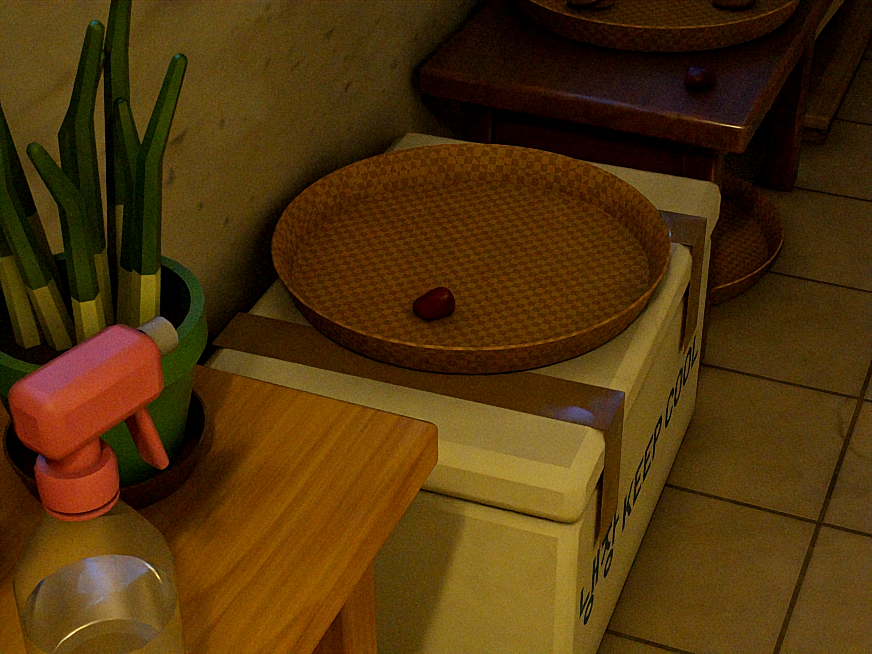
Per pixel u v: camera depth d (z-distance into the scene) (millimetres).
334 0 1361
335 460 886
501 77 1518
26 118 987
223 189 1246
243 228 1292
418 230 1356
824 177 1969
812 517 1449
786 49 1564
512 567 1157
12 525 843
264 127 1289
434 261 1315
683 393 1473
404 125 1568
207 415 884
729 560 1403
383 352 1187
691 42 1541
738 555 1408
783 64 1540
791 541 1423
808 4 1654
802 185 1953
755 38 1572
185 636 775
